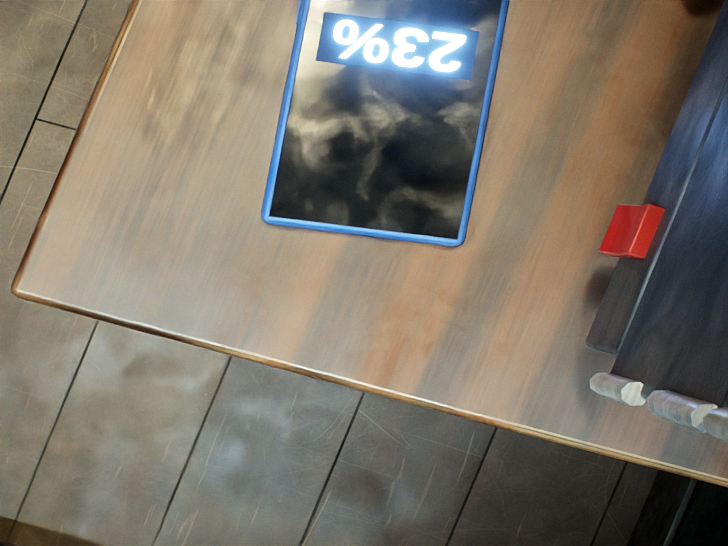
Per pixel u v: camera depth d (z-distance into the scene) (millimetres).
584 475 1551
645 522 1519
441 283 664
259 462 1539
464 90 653
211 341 660
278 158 651
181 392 1536
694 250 476
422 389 663
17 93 1531
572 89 666
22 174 1531
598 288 666
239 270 660
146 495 1535
